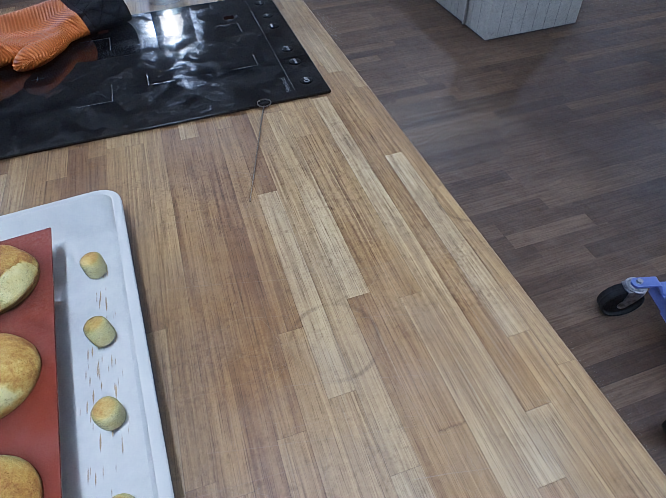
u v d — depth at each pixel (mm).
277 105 654
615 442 343
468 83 2453
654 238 1706
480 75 2503
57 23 772
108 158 585
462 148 2090
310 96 665
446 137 2147
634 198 1847
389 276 450
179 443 351
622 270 1614
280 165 566
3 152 593
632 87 2382
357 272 454
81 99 672
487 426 353
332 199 524
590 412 358
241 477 334
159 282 453
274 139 601
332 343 403
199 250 479
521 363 386
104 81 704
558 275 1608
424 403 366
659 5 3018
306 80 687
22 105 665
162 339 411
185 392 378
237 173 558
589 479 327
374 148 583
